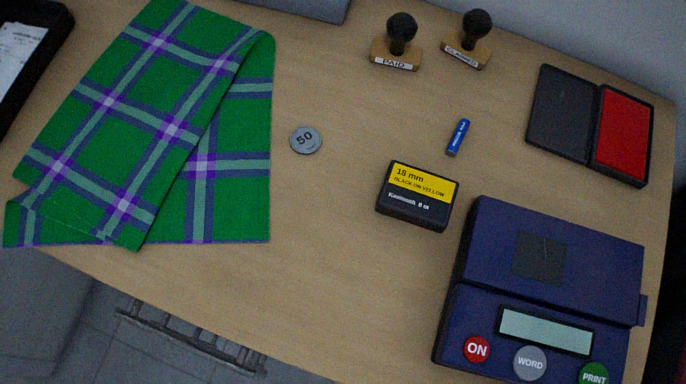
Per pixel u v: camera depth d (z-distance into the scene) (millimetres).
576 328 391
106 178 468
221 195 467
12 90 472
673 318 739
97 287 1324
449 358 384
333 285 443
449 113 505
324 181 476
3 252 902
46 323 1140
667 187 485
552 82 521
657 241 463
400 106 506
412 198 450
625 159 479
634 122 495
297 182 475
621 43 490
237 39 528
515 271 403
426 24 545
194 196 467
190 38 530
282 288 441
